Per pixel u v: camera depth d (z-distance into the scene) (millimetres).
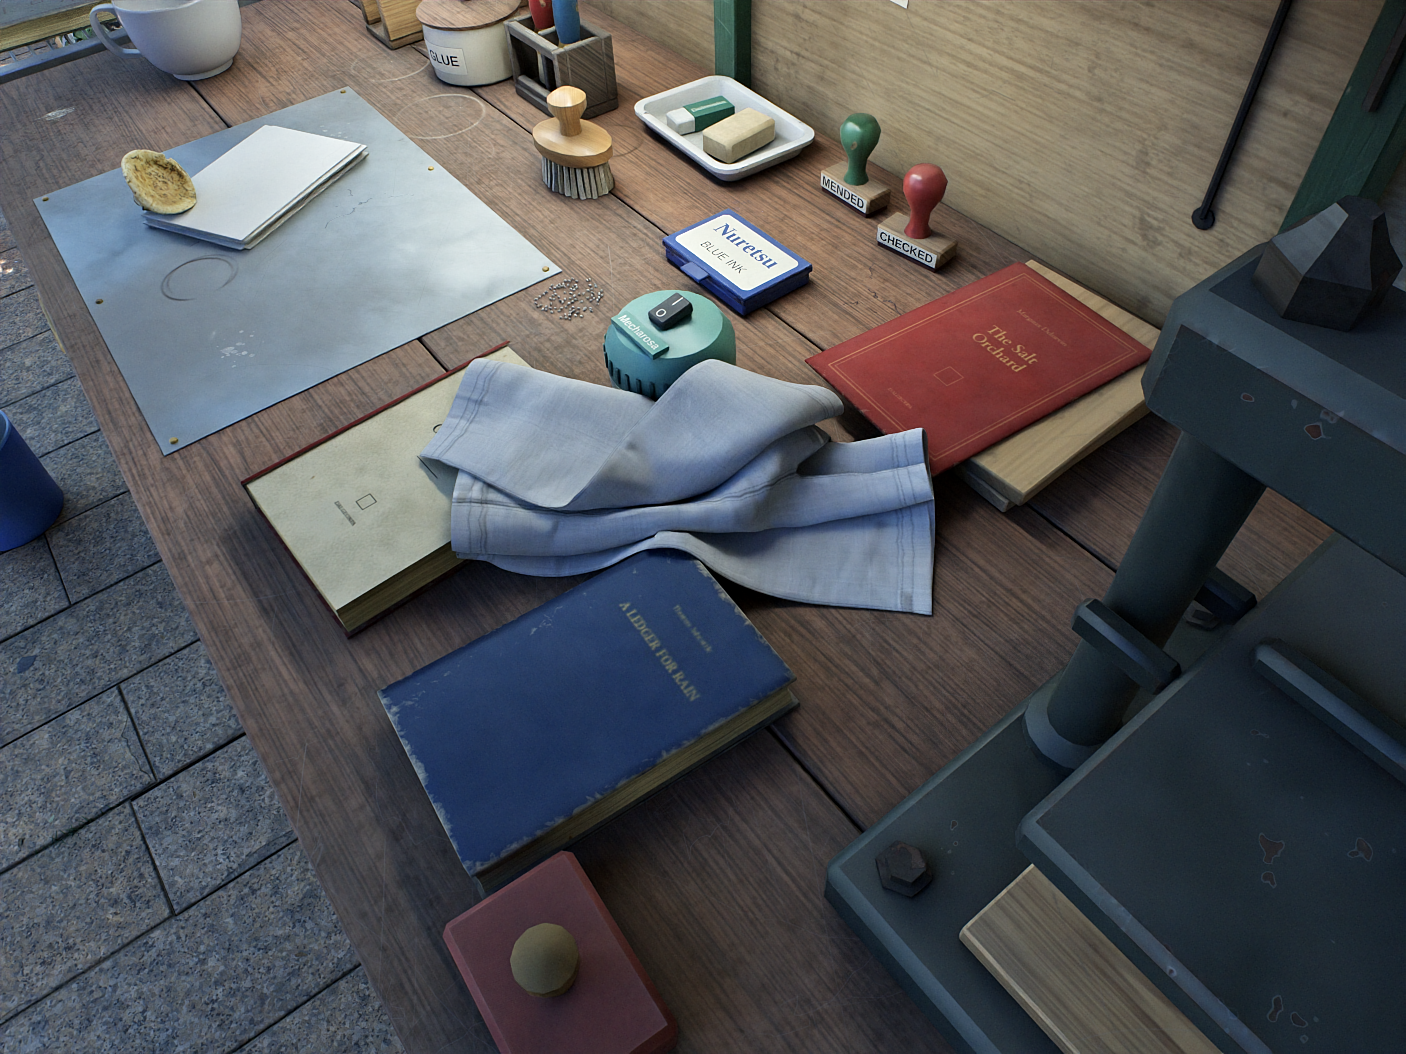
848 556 580
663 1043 392
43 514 1745
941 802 444
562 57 883
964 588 565
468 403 625
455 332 735
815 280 761
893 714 513
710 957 436
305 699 531
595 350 716
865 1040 411
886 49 791
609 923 420
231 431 673
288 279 787
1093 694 411
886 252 783
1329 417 246
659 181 865
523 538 566
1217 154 607
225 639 558
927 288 750
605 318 740
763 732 509
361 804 490
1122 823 309
